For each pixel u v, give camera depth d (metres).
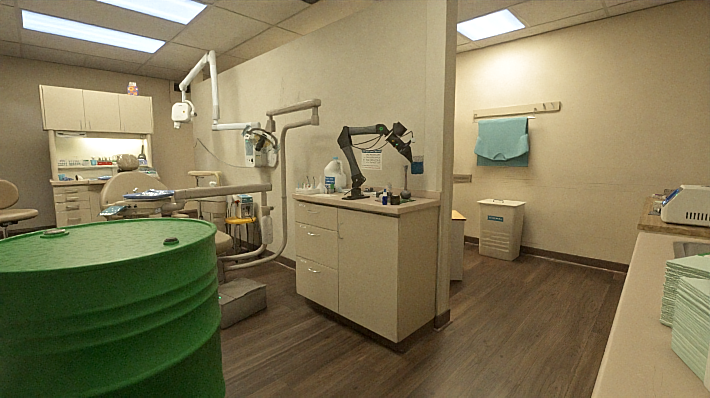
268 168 3.337
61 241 0.909
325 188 2.358
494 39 3.508
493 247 3.492
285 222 2.839
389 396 1.475
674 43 2.643
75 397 0.694
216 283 1.031
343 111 2.479
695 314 0.348
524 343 1.890
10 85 3.992
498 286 2.729
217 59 4.209
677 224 1.671
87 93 3.673
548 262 3.342
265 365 1.698
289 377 1.605
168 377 0.817
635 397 0.314
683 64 2.616
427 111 1.961
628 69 2.865
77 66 4.443
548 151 3.373
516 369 1.658
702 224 1.587
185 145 5.550
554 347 1.847
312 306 2.371
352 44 2.355
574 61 3.146
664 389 0.324
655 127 2.771
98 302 0.701
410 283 1.776
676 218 1.651
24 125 4.112
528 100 3.468
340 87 2.481
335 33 2.471
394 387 1.534
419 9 1.940
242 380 1.582
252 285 2.326
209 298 0.952
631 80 2.857
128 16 2.897
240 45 3.674
